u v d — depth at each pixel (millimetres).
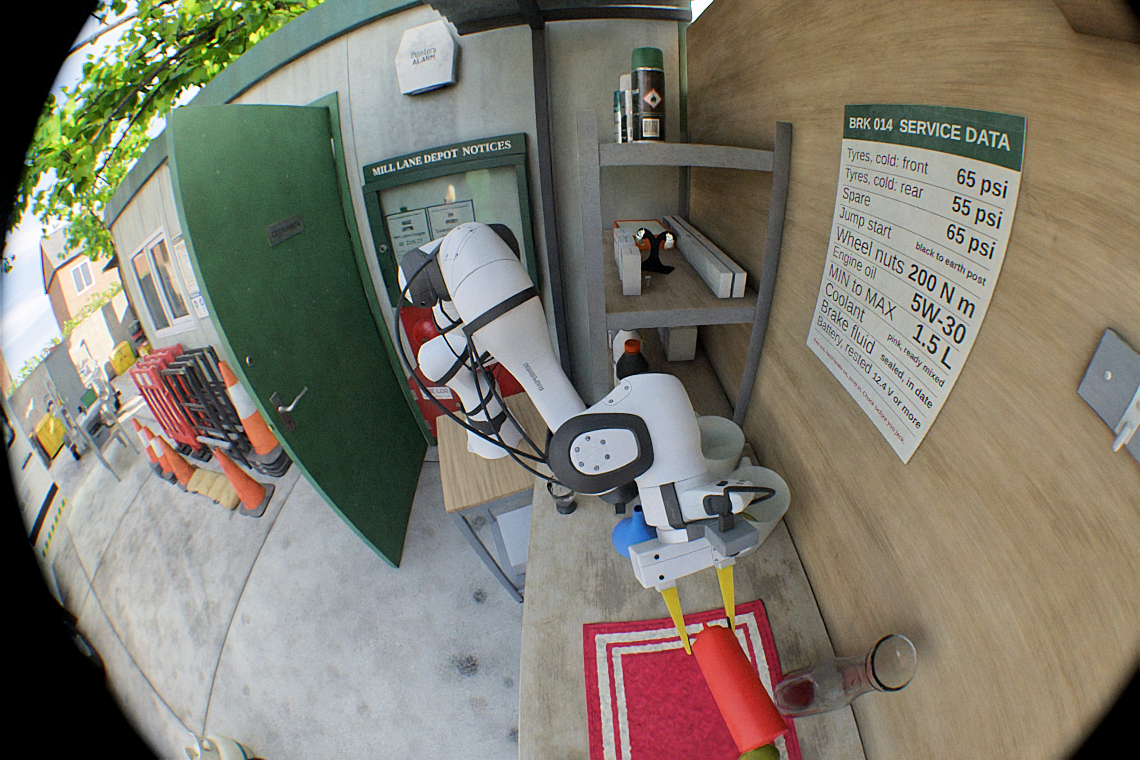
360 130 1056
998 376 200
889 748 149
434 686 812
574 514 704
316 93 908
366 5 716
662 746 286
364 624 973
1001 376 196
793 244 600
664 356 1227
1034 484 138
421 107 1059
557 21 941
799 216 564
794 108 497
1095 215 70
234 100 757
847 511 443
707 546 346
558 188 1307
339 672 725
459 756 563
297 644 750
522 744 285
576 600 533
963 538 212
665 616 500
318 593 1028
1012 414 179
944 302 269
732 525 261
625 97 768
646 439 360
